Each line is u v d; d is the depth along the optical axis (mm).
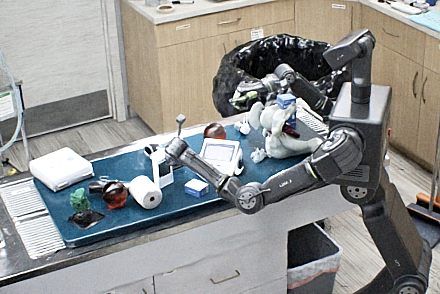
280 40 3921
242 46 3898
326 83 3524
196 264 2719
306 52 3907
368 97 2418
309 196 2812
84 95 5227
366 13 4688
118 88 5226
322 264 3072
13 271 2398
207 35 4669
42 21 4867
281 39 3920
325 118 2953
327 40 4903
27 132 5146
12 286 2393
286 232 2853
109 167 2892
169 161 2509
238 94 2782
